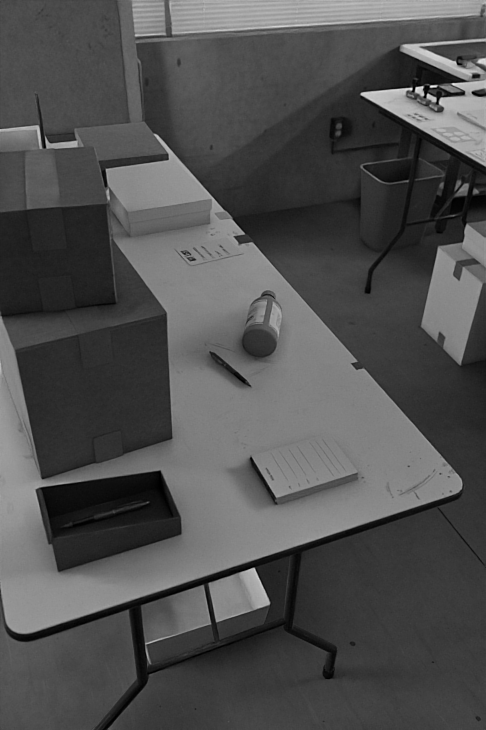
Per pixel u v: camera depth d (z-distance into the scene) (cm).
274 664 184.9
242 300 162.5
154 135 226.0
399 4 365.0
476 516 227.2
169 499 110.6
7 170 107.9
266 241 374.7
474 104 287.1
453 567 211.1
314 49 358.4
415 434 127.9
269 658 186.2
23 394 105.2
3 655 184.6
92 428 114.8
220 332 151.9
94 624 192.6
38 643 187.6
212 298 162.8
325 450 121.4
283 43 350.2
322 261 359.1
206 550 106.0
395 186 343.5
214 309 159.1
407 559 212.9
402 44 376.0
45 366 104.0
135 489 113.4
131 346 109.1
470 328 280.2
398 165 367.8
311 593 202.5
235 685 180.0
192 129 357.7
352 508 113.4
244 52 345.2
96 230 101.8
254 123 369.0
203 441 124.8
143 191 191.1
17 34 291.6
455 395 276.1
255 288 166.9
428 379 283.7
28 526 108.6
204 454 122.2
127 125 232.7
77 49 303.2
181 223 189.6
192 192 191.6
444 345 299.5
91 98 315.0
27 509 111.3
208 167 373.3
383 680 182.3
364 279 345.8
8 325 104.5
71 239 101.6
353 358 145.8
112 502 112.6
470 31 387.5
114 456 120.5
